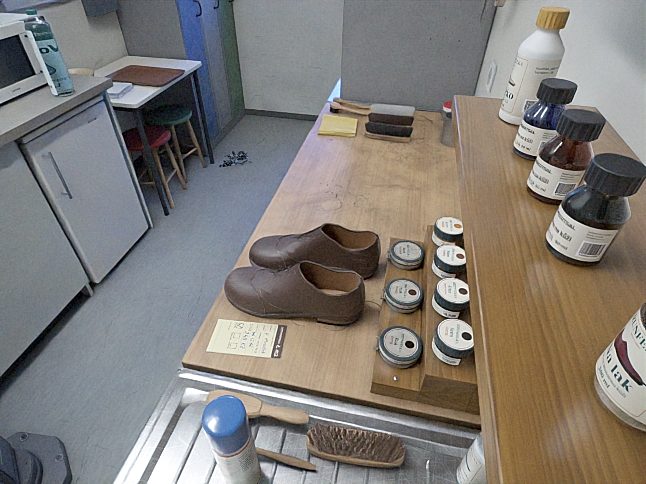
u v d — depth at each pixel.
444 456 0.592
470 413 0.640
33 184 1.542
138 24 2.550
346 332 0.761
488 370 0.233
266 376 0.687
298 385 0.675
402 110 1.514
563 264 0.304
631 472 0.191
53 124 1.598
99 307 1.922
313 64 3.331
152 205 2.589
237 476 0.500
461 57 1.484
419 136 1.431
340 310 0.735
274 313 0.775
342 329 0.766
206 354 0.719
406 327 0.697
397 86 1.602
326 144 1.373
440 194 1.138
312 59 3.307
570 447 0.199
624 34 0.511
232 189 2.748
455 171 1.240
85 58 2.351
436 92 1.584
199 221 2.462
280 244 0.871
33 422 1.488
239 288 0.781
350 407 0.641
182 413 0.639
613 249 0.318
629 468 0.192
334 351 0.728
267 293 0.759
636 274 0.296
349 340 0.747
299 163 1.268
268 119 3.676
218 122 3.217
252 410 0.614
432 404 0.647
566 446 0.200
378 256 0.840
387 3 1.424
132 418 1.505
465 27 1.420
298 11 3.096
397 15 1.441
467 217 0.355
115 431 1.467
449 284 0.681
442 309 0.670
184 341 1.777
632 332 0.193
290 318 0.785
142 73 2.366
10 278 1.503
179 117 2.584
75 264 1.815
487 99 0.573
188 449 0.593
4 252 1.464
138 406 1.542
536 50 0.448
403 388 0.636
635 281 0.291
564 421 0.210
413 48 1.500
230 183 2.808
